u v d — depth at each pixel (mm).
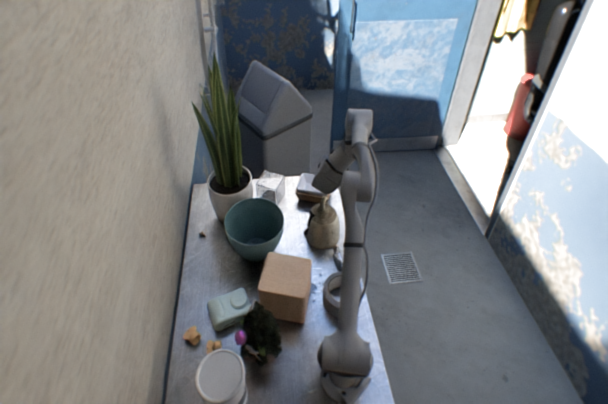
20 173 435
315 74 3649
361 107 2766
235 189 1220
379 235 2436
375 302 2100
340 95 2697
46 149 491
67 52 561
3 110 413
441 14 2402
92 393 573
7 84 422
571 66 1681
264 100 2076
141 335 801
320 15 3320
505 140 3151
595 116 1577
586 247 1665
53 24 527
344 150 1130
